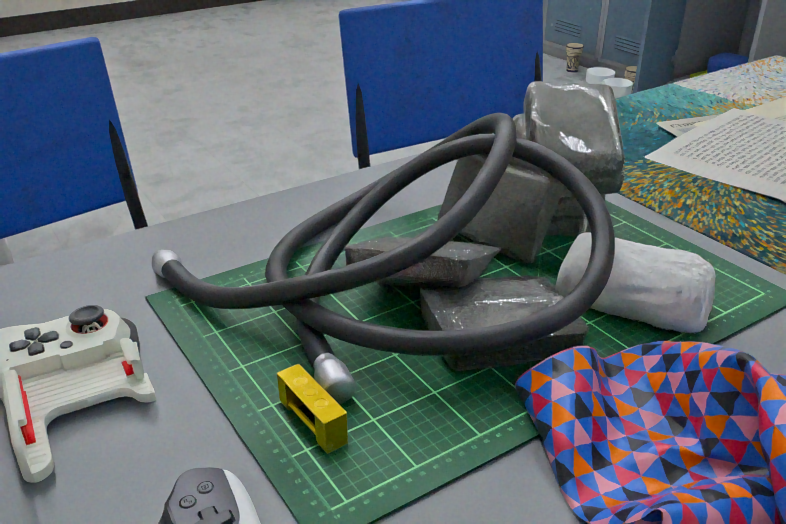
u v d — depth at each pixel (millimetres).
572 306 532
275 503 453
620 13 3356
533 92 714
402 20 1243
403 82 1279
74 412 522
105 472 475
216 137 2905
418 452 483
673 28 3061
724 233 728
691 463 463
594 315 610
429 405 520
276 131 2954
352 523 436
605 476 466
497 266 674
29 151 1047
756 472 449
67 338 547
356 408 518
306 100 3256
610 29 3428
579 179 618
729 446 455
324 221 728
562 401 487
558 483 461
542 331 520
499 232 672
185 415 518
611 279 585
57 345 540
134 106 3205
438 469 471
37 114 1041
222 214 769
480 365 541
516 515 445
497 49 1348
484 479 468
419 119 1316
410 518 443
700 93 1071
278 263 637
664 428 497
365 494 454
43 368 531
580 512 441
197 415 518
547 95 707
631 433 497
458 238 717
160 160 2723
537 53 1391
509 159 609
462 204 570
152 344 586
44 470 459
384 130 1290
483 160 680
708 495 392
